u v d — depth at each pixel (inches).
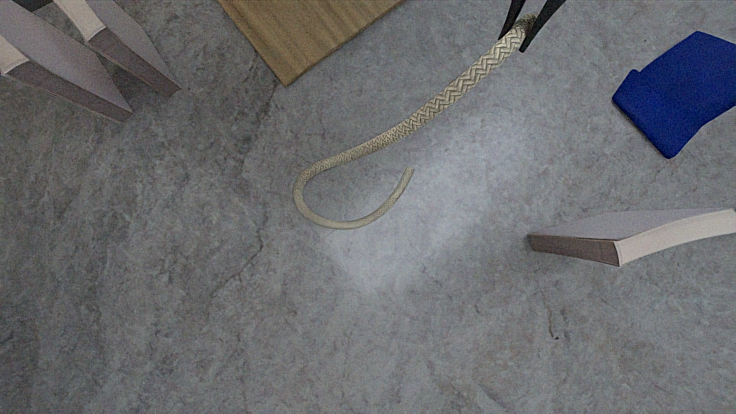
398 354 20.56
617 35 21.29
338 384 20.48
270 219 20.77
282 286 20.65
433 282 20.71
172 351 20.48
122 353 20.45
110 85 20.15
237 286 20.63
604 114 21.11
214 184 20.82
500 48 9.10
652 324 20.69
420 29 21.20
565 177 20.96
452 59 21.15
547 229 20.47
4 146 20.82
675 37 21.31
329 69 21.09
